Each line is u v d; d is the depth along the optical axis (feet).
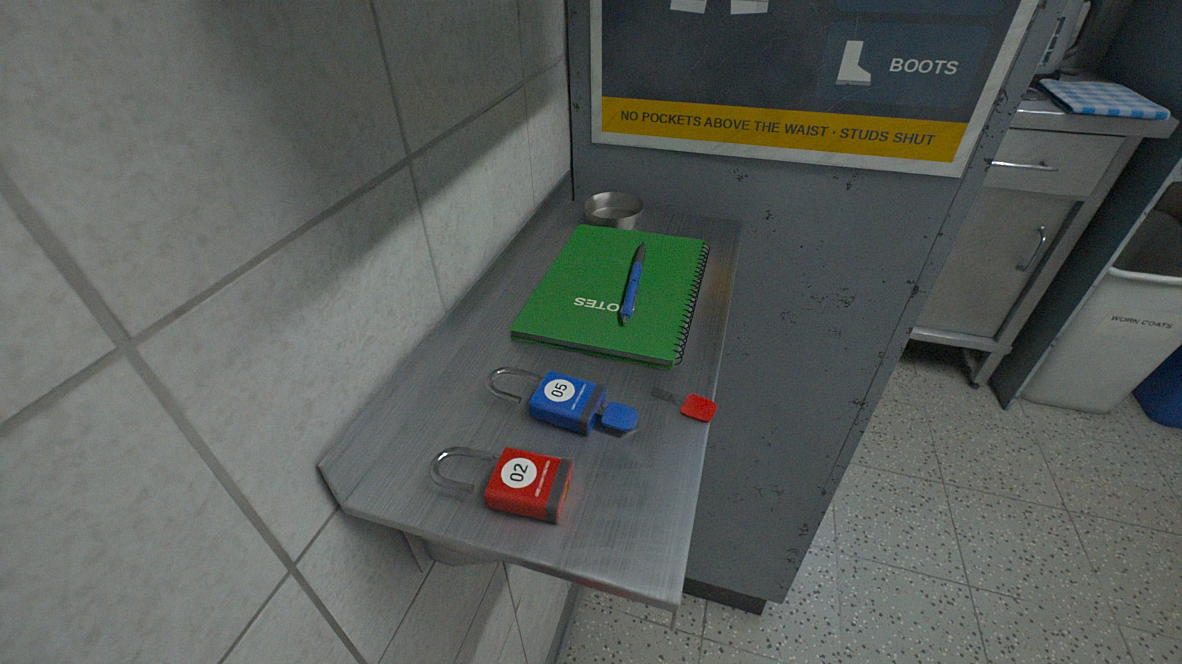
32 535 0.610
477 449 1.215
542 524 1.066
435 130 1.237
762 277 2.260
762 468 2.989
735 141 1.939
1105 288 4.711
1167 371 5.314
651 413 1.293
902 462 5.093
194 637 0.844
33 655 0.632
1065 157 4.210
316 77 0.884
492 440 1.235
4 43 0.517
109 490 0.682
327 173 0.943
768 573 3.612
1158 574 4.224
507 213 1.697
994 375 5.900
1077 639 3.864
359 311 1.090
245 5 0.744
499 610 2.334
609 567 0.995
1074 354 5.174
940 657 3.785
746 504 3.228
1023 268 4.894
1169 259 5.201
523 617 2.742
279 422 0.936
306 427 1.002
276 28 0.797
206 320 0.770
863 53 1.664
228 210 0.773
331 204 0.965
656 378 1.388
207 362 0.783
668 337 1.457
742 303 2.368
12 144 0.536
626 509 1.090
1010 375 5.584
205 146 0.725
